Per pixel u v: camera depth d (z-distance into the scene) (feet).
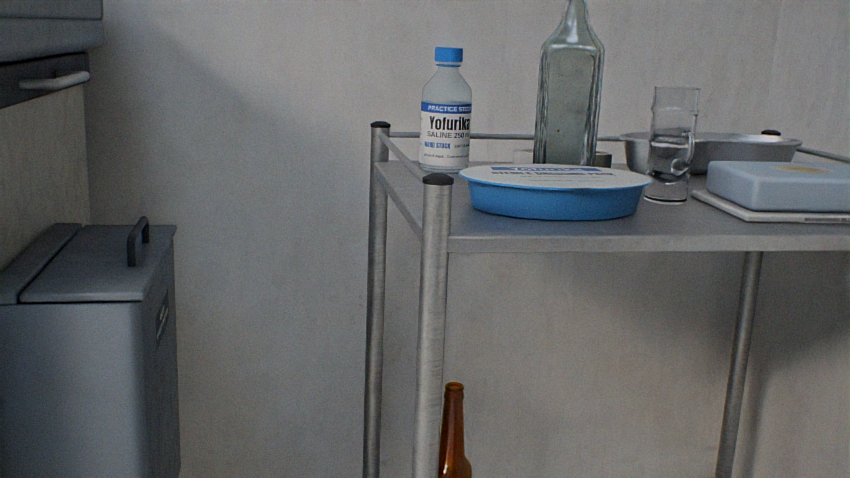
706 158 3.566
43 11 2.668
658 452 4.817
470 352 4.455
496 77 4.117
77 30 3.115
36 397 2.397
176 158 3.945
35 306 2.335
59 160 3.236
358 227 4.181
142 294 2.381
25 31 2.463
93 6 3.407
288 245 4.141
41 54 2.694
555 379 4.584
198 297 4.126
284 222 4.109
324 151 4.058
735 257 4.594
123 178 3.925
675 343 4.661
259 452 4.384
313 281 4.208
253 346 4.237
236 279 4.137
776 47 4.321
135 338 2.414
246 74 3.907
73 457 2.460
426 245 2.351
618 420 4.718
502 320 4.442
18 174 2.718
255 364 4.262
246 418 4.325
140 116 3.870
